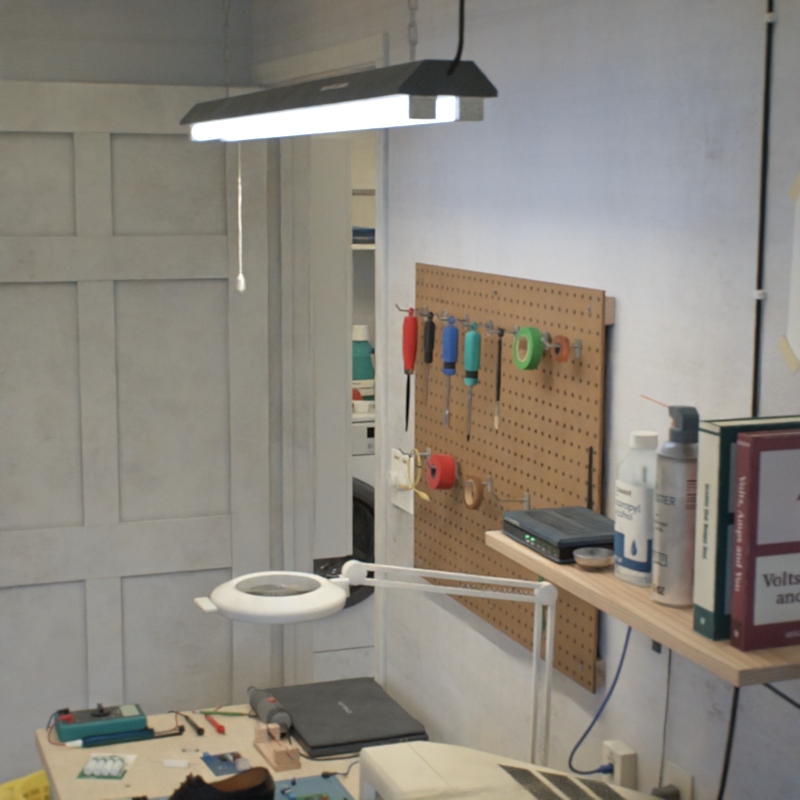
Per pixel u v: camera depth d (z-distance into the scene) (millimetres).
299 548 4145
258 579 2219
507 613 2566
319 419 4171
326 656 5398
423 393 2888
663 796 2073
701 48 1957
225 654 4080
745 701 1932
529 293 2425
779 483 1575
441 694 2935
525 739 2575
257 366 3984
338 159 4087
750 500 1565
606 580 1870
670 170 2043
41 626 3893
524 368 2350
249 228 3925
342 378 4178
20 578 3843
